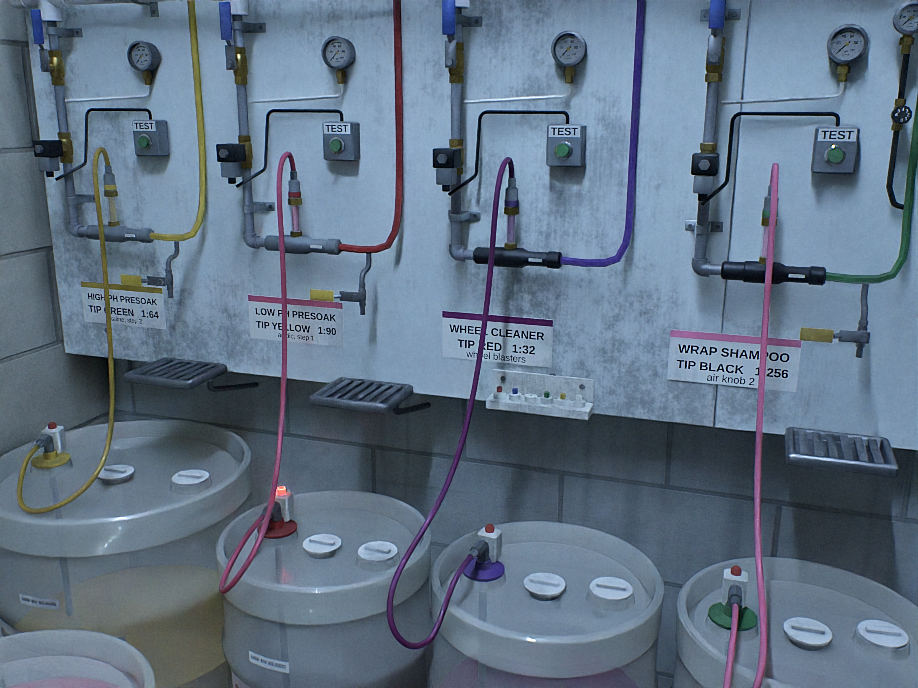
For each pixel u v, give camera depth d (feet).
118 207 5.623
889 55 4.015
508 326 4.945
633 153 4.450
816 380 4.476
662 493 5.452
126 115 5.433
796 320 4.435
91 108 5.453
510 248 4.649
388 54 4.788
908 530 5.021
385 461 6.055
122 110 5.379
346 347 5.329
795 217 4.317
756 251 4.416
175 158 5.394
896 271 4.097
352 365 5.346
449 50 4.427
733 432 5.212
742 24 4.182
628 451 5.457
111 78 5.402
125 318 5.818
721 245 4.464
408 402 5.881
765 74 4.203
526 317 4.903
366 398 4.982
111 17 5.296
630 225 4.497
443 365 5.145
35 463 5.561
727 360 4.591
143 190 5.529
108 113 5.472
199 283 5.564
